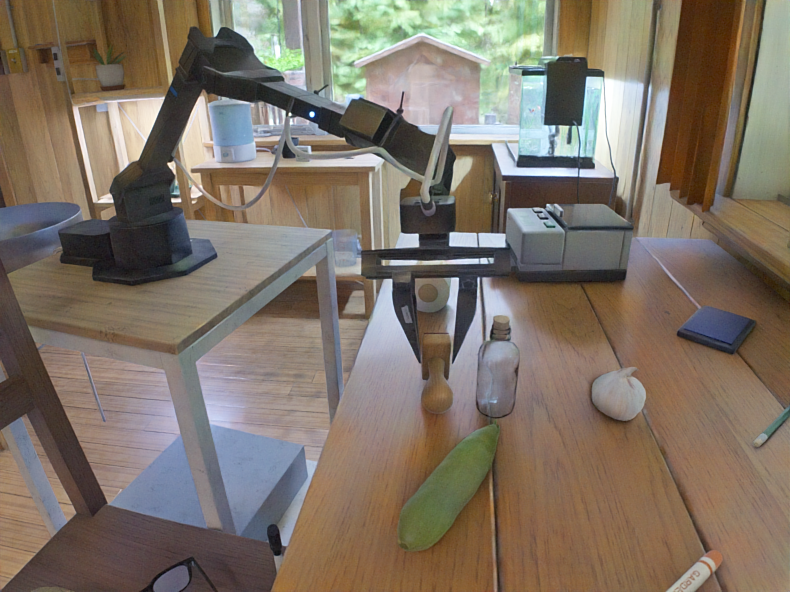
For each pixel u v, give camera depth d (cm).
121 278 79.4
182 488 106.8
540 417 50.2
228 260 88.2
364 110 53.3
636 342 62.8
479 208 246.0
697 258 88.5
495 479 43.0
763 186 93.6
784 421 47.5
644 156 145.3
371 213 213.1
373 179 233.6
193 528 72.6
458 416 50.8
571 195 164.7
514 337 64.8
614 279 79.2
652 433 47.8
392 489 42.2
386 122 53.7
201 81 61.8
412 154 53.6
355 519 39.3
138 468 146.8
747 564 33.6
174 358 63.0
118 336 64.8
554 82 156.5
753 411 49.3
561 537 37.1
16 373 64.3
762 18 82.4
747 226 78.8
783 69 84.8
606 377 49.3
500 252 51.3
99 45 228.3
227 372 194.0
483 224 249.0
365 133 53.0
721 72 82.4
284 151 220.9
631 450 45.3
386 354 61.8
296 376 191.0
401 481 43.0
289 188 253.0
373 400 53.5
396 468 44.4
